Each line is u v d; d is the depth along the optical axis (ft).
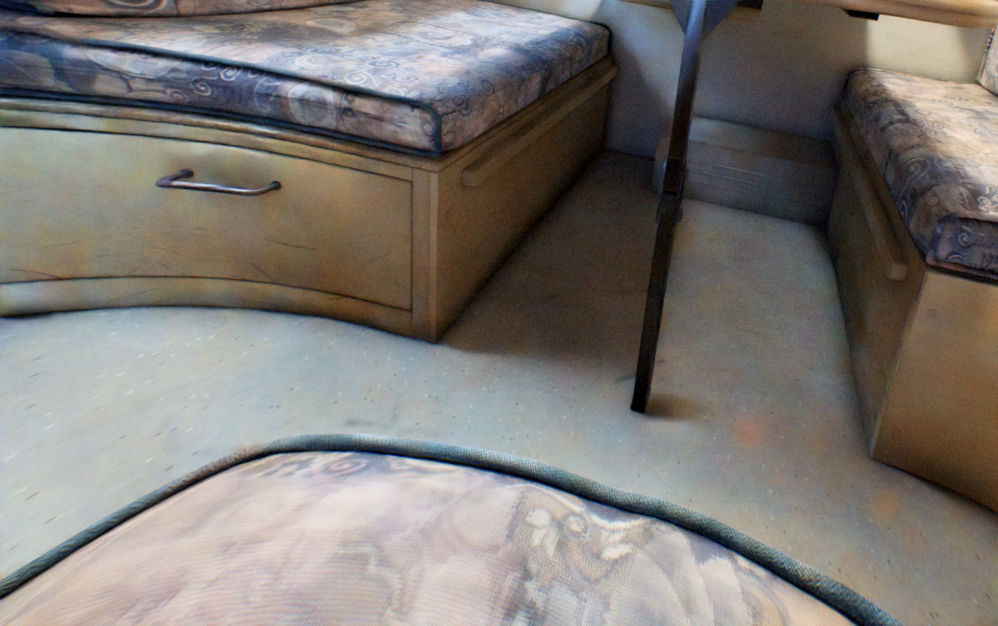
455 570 0.740
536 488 0.870
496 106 3.150
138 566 0.796
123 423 2.595
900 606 2.201
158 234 2.992
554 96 4.048
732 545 0.846
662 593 0.750
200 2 3.272
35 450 2.576
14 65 2.821
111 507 2.357
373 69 2.880
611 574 0.763
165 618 0.742
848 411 2.894
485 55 3.510
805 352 3.274
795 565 0.841
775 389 2.965
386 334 2.948
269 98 2.717
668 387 2.873
